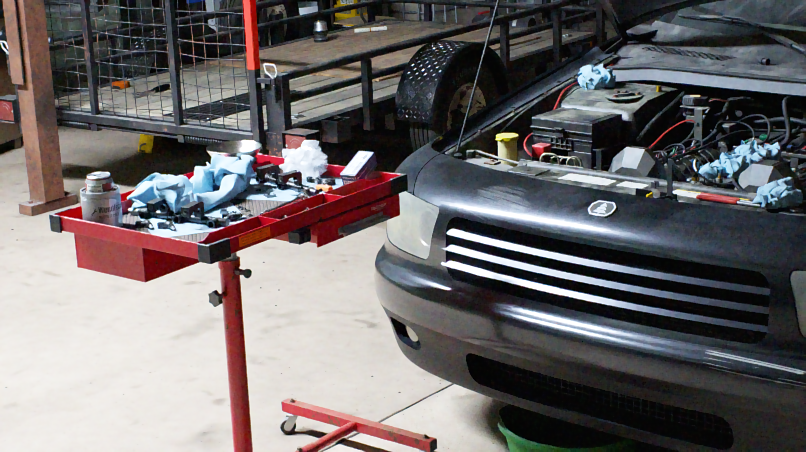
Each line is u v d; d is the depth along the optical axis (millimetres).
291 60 8048
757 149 4275
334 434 4125
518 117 4619
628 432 3703
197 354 5051
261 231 3373
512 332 3790
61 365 5002
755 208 3725
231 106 6899
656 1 4845
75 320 5446
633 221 3587
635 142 4567
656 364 3524
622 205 3651
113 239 3434
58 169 6971
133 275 3519
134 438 4389
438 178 4077
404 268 4133
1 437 4435
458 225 3989
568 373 3712
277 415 4513
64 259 6208
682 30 5144
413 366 4863
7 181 7600
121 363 4997
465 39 8520
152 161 7909
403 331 4286
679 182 3947
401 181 3776
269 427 4428
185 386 4773
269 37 8876
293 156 3982
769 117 4743
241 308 3716
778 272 3359
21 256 6277
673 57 4901
